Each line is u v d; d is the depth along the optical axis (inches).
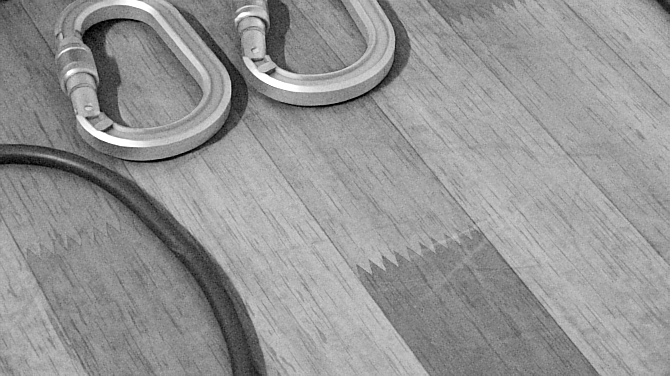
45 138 23.56
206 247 22.08
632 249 22.07
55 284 21.61
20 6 25.64
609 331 21.07
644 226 22.37
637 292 21.54
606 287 21.60
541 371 20.62
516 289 21.57
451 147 23.45
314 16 25.49
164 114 23.92
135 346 20.88
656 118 23.88
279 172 23.08
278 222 22.41
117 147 23.02
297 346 20.89
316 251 22.03
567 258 21.96
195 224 22.38
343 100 24.01
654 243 22.15
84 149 23.40
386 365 20.68
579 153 23.37
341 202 22.68
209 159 23.26
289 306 21.36
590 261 21.92
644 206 22.63
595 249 22.07
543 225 22.38
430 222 22.41
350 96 24.03
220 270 21.79
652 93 24.26
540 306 21.37
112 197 22.73
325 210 22.57
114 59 24.77
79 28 24.65
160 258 21.94
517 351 20.84
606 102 24.12
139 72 24.56
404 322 21.17
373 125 23.76
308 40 25.08
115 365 20.67
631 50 24.94
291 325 21.13
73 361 20.71
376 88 24.32
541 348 20.88
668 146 23.47
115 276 21.71
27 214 22.50
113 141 23.00
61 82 23.92
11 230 22.29
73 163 22.89
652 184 22.93
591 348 20.88
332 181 22.96
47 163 23.02
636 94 24.24
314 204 22.65
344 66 24.67
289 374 20.58
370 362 20.71
